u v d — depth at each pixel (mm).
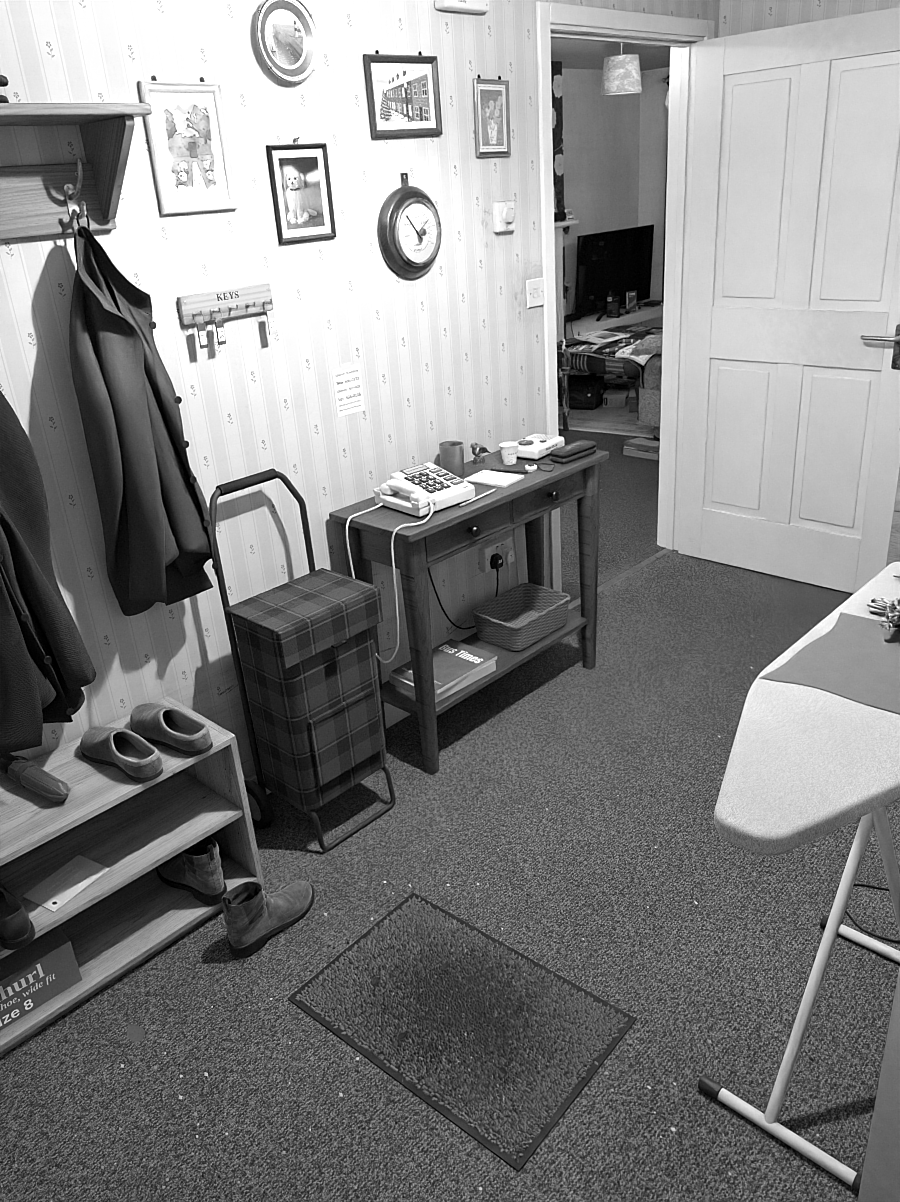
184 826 2194
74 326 1889
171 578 2207
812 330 3399
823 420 3490
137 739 2071
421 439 2813
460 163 2658
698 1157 1635
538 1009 1941
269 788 2500
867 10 3074
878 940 2053
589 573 3093
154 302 2092
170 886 2308
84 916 2236
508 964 2060
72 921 2223
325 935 2185
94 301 1901
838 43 3021
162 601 2079
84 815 1919
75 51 1845
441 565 3019
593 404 6693
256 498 2424
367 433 2649
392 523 2471
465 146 2656
